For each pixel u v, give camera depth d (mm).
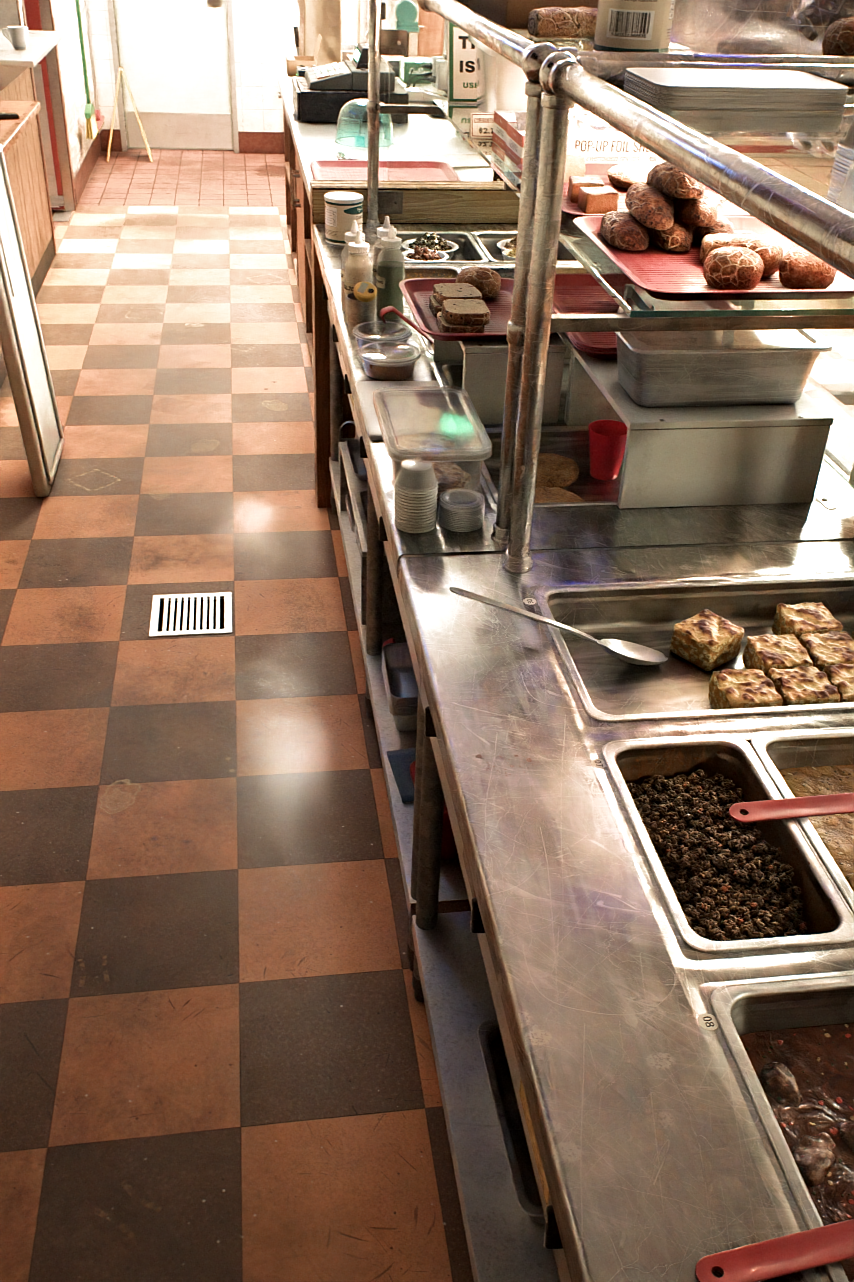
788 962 1096
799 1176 910
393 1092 2023
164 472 4099
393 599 2908
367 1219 1830
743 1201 894
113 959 2249
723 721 1414
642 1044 1011
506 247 3323
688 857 1244
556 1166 916
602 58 1446
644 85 1265
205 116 8832
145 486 4000
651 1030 1024
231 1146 1926
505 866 1189
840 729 1404
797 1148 973
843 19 1563
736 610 1717
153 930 2314
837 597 1733
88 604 3339
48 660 3094
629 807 1269
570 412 2167
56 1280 1736
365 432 2145
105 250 6488
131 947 2275
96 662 3094
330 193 3218
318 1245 1793
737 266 1706
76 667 3071
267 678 3060
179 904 2375
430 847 1979
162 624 3427
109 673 3054
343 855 2511
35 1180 1866
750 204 844
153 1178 1875
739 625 1720
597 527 1837
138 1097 1997
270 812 2619
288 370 5004
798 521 1880
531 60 1434
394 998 2193
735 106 1237
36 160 5938
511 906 1143
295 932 2322
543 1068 987
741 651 1662
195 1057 2069
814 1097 1021
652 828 1287
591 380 2139
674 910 1143
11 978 2202
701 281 1786
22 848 2495
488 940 1150
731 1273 838
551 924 1125
